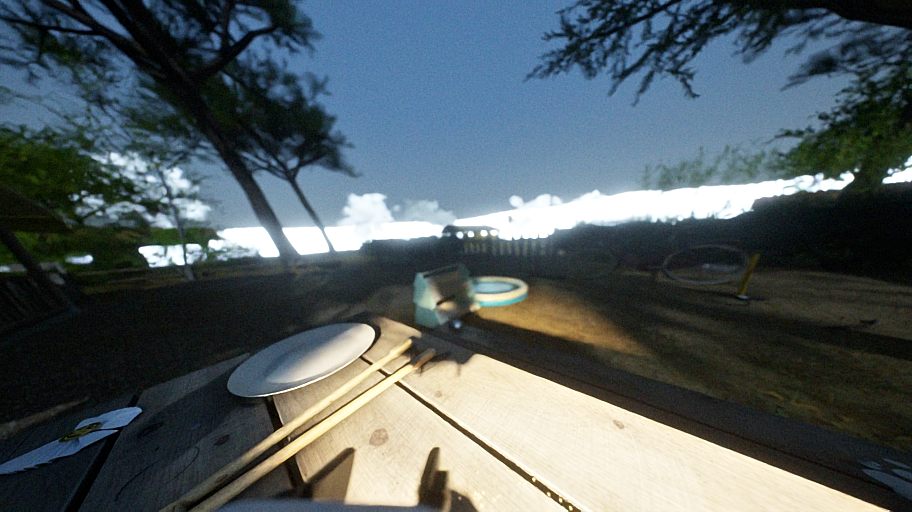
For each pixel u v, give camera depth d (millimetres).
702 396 492
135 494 189
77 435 249
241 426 255
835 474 329
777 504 153
